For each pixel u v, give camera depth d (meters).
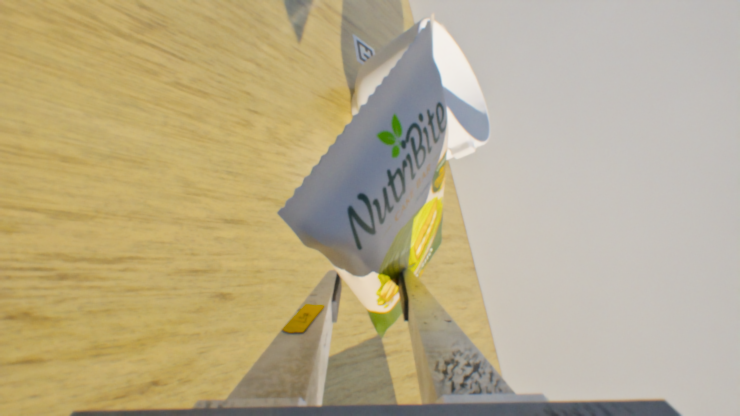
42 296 0.239
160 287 0.294
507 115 0.755
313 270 0.421
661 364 0.546
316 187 0.099
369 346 0.449
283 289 0.382
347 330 0.430
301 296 0.396
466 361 0.106
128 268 0.282
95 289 0.262
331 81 0.574
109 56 0.324
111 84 0.317
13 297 0.229
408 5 0.961
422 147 0.128
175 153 0.341
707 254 0.533
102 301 0.263
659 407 0.065
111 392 0.250
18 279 0.233
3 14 0.274
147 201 0.308
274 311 0.365
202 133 0.369
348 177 0.109
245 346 0.331
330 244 0.109
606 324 0.596
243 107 0.421
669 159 0.578
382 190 0.117
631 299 0.580
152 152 0.325
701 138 0.557
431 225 0.187
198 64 0.393
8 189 0.244
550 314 0.649
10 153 0.251
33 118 0.267
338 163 0.103
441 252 0.662
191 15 0.408
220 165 0.373
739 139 0.531
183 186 0.336
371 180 0.113
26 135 0.261
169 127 0.345
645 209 0.587
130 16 0.351
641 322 0.568
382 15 0.810
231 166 0.383
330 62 0.590
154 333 0.281
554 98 0.702
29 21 0.285
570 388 0.613
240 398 0.091
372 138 0.112
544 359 0.644
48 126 0.272
